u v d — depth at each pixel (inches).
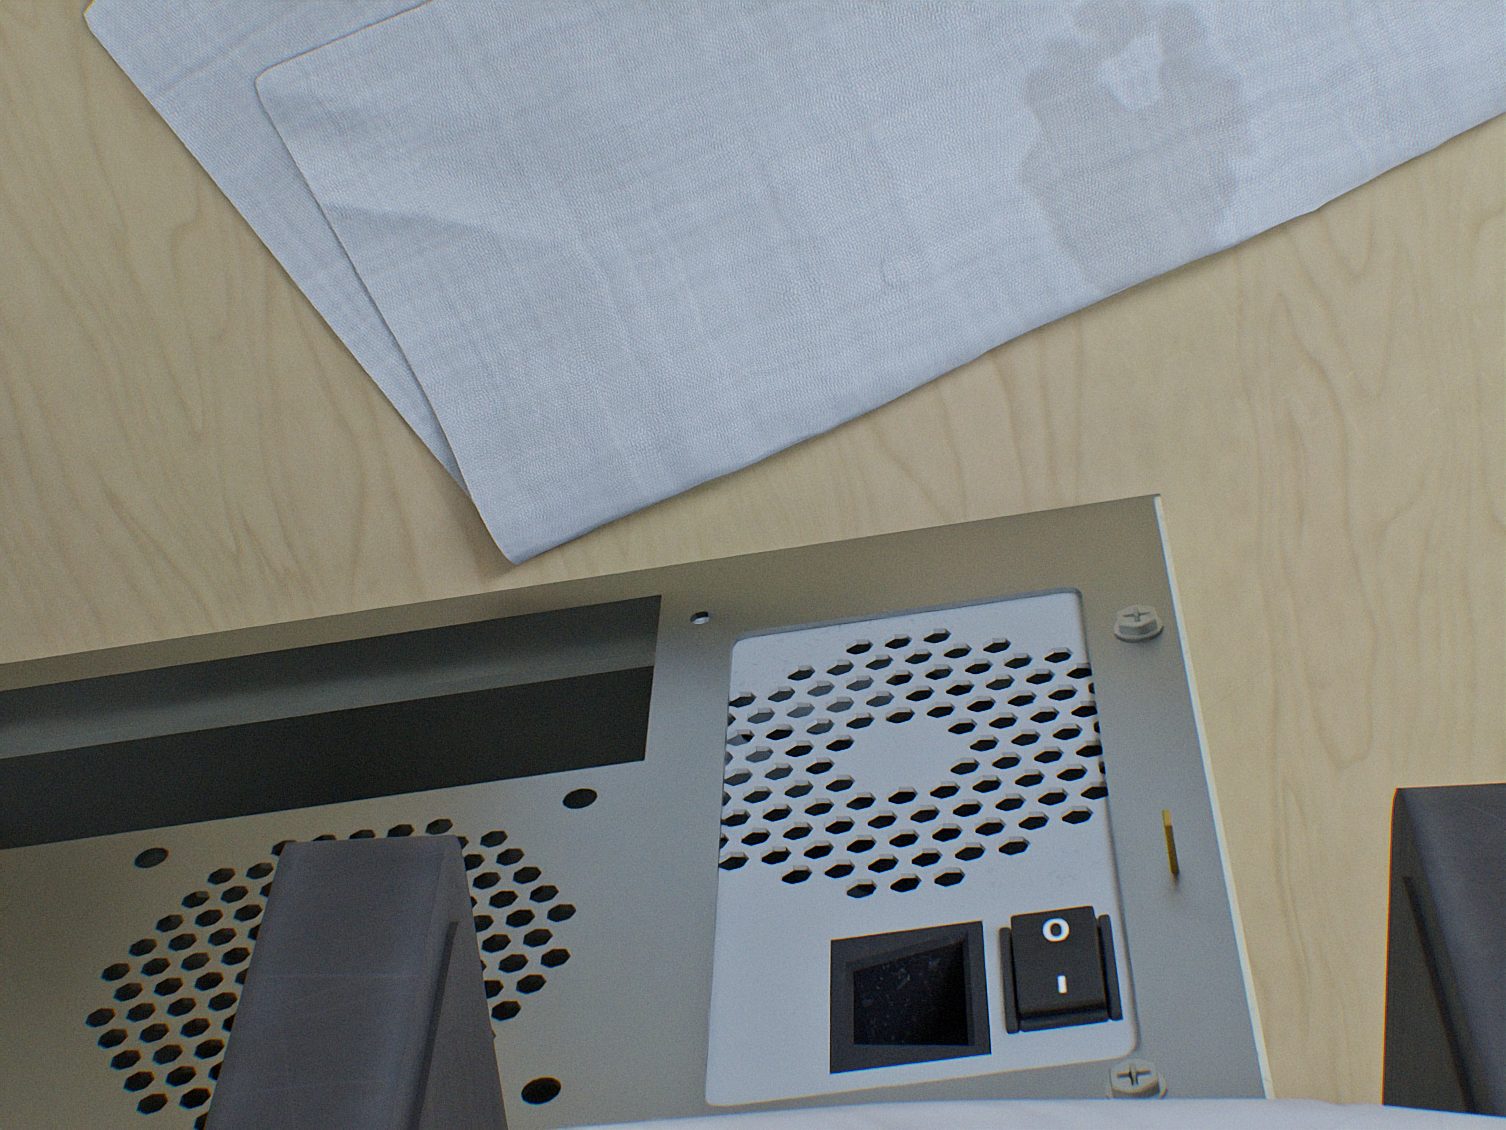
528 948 17.53
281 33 19.16
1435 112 18.83
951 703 19.05
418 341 20.22
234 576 21.34
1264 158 19.07
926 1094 15.74
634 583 21.04
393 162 19.55
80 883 19.05
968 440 20.57
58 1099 17.14
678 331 19.91
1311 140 18.99
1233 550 20.95
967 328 19.72
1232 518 20.81
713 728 19.21
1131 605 19.33
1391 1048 2.87
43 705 21.49
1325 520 20.80
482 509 20.60
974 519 20.89
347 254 19.95
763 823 18.29
